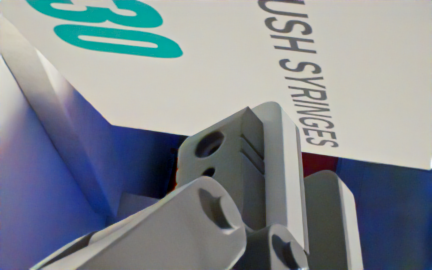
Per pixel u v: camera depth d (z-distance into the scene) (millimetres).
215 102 323
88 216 1795
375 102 286
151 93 328
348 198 175
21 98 1031
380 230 4156
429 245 4144
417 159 341
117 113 366
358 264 162
